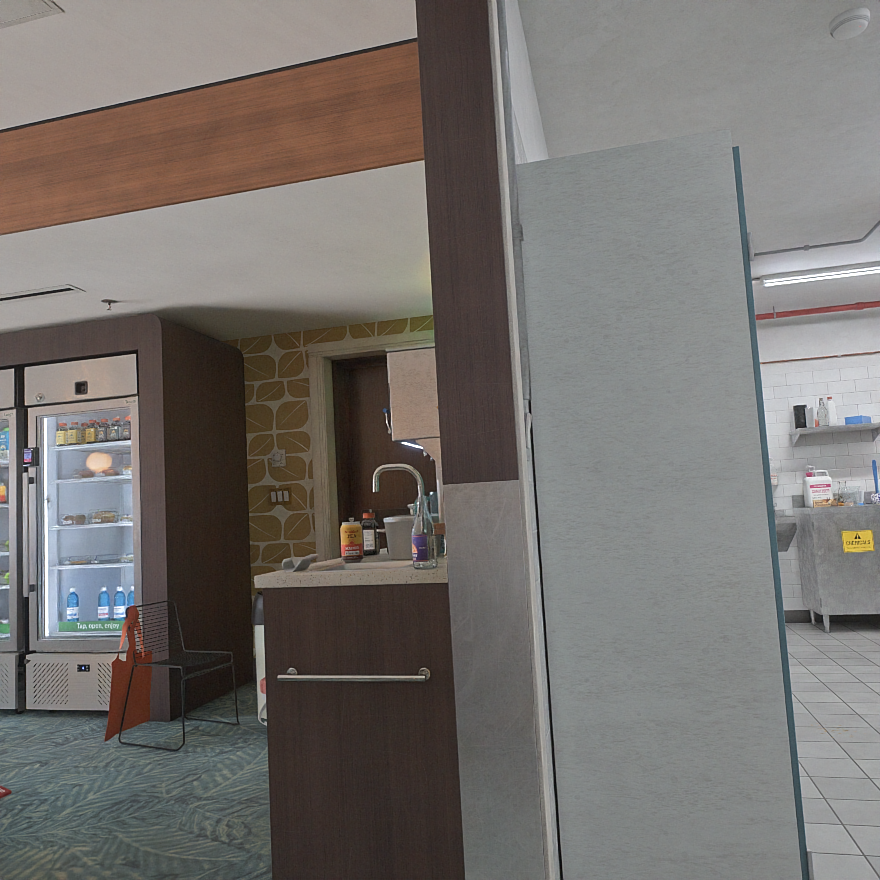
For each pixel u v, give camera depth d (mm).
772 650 1364
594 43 2254
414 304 4319
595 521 1462
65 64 2597
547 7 2079
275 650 1829
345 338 4709
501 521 1245
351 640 1781
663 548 1426
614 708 1427
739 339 1419
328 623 1799
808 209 3692
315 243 3264
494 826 1211
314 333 4766
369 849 1732
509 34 1733
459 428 1277
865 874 1939
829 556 5149
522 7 2073
